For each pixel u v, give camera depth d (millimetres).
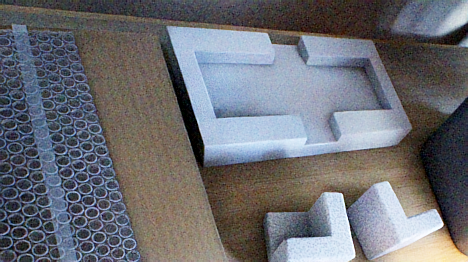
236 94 382
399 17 590
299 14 518
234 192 370
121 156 274
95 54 294
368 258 401
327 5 519
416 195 474
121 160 273
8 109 253
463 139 419
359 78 470
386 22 591
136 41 313
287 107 404
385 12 570
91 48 294
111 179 265
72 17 364
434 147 467
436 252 453
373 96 469
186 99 352
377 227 366
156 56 316
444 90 581
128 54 306
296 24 534
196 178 292
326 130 416
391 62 550
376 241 376
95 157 266
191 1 446
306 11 517
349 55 453
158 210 271
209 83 373
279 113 397
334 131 415
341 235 315
